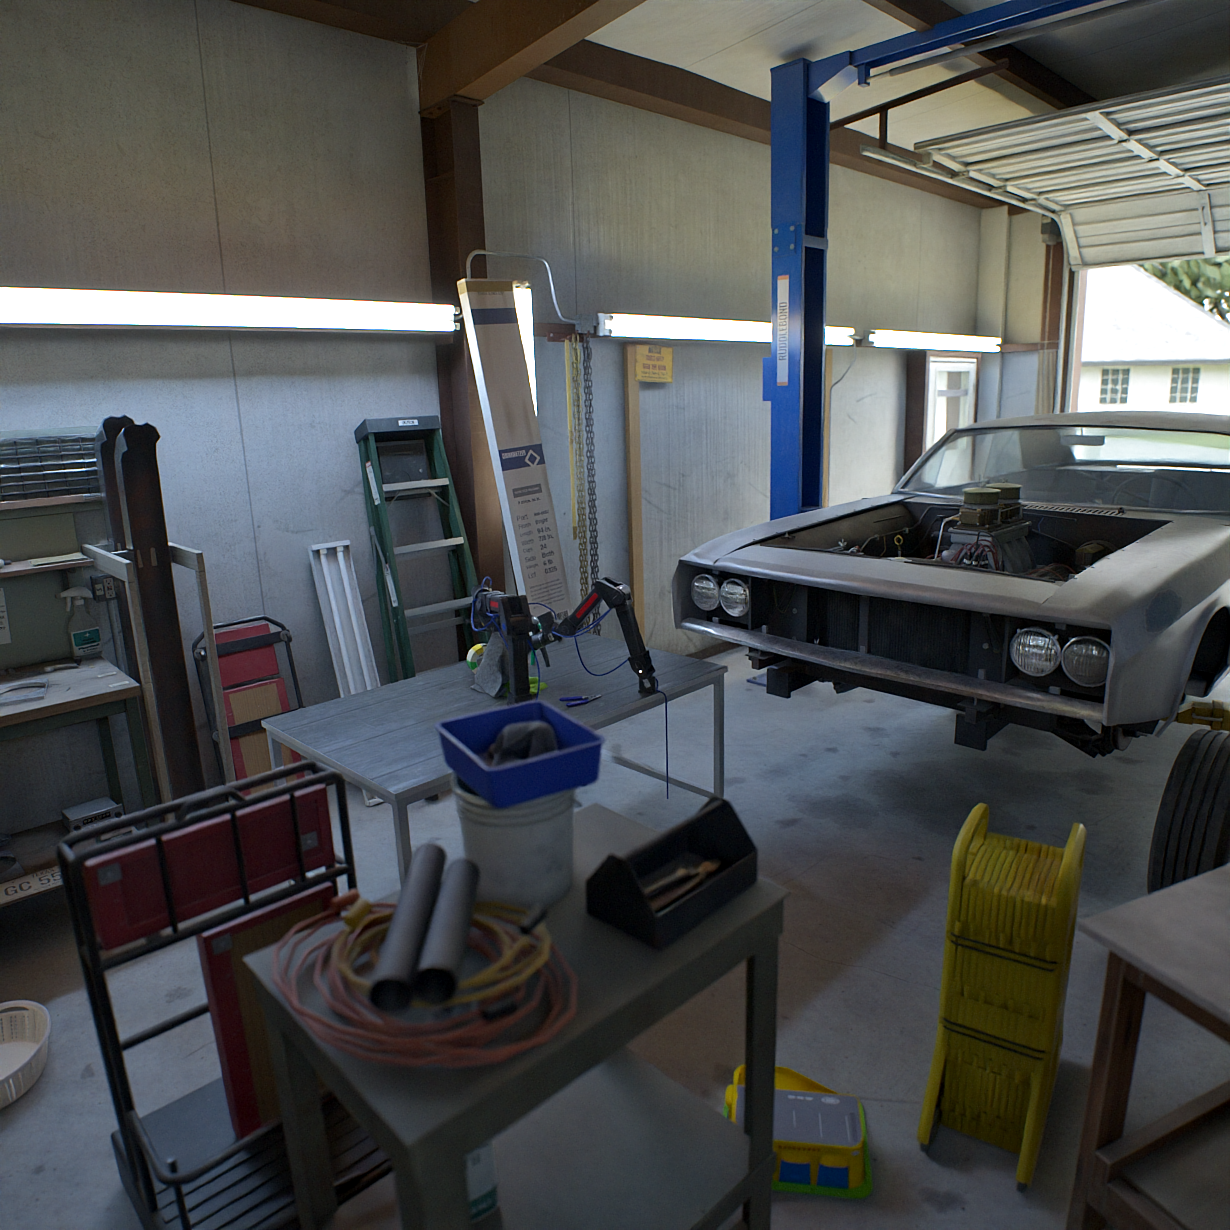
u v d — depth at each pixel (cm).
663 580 573.8
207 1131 201.4
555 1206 169.5
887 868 336.5
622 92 468.9
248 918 189.1
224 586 377.7
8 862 306.8
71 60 308.4
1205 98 437.6
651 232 519.1
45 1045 240.8
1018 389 815.2
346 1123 203.5
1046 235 730.6
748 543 369.2
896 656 335.7
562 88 460.7
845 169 645.2
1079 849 194.1
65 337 323.1
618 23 423.2
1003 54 483.9
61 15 303.9
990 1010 201.6
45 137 306.8
